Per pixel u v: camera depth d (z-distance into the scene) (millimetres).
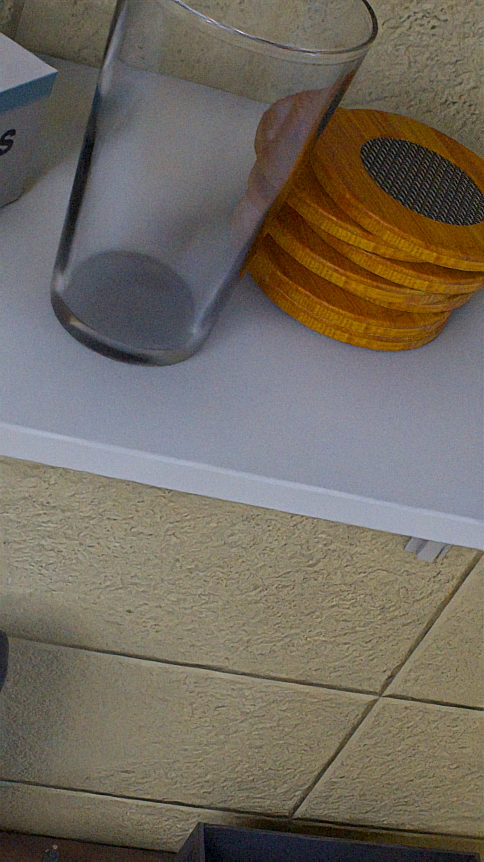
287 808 1192
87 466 487
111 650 1010
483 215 564
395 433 543
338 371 559
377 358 575
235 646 1016
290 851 1123
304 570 958
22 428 473
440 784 1181
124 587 959
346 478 514
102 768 1127
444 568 967
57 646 1003
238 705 1072
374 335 570
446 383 580
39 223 560
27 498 889
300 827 1219
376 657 1038
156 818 1191
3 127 518
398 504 514
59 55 665
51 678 1031
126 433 489
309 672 1046
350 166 546
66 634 993
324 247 550
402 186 553
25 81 511
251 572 956
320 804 1191
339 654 1032
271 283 572
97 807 1172
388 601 989
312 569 958
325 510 512
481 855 1285
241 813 1194
